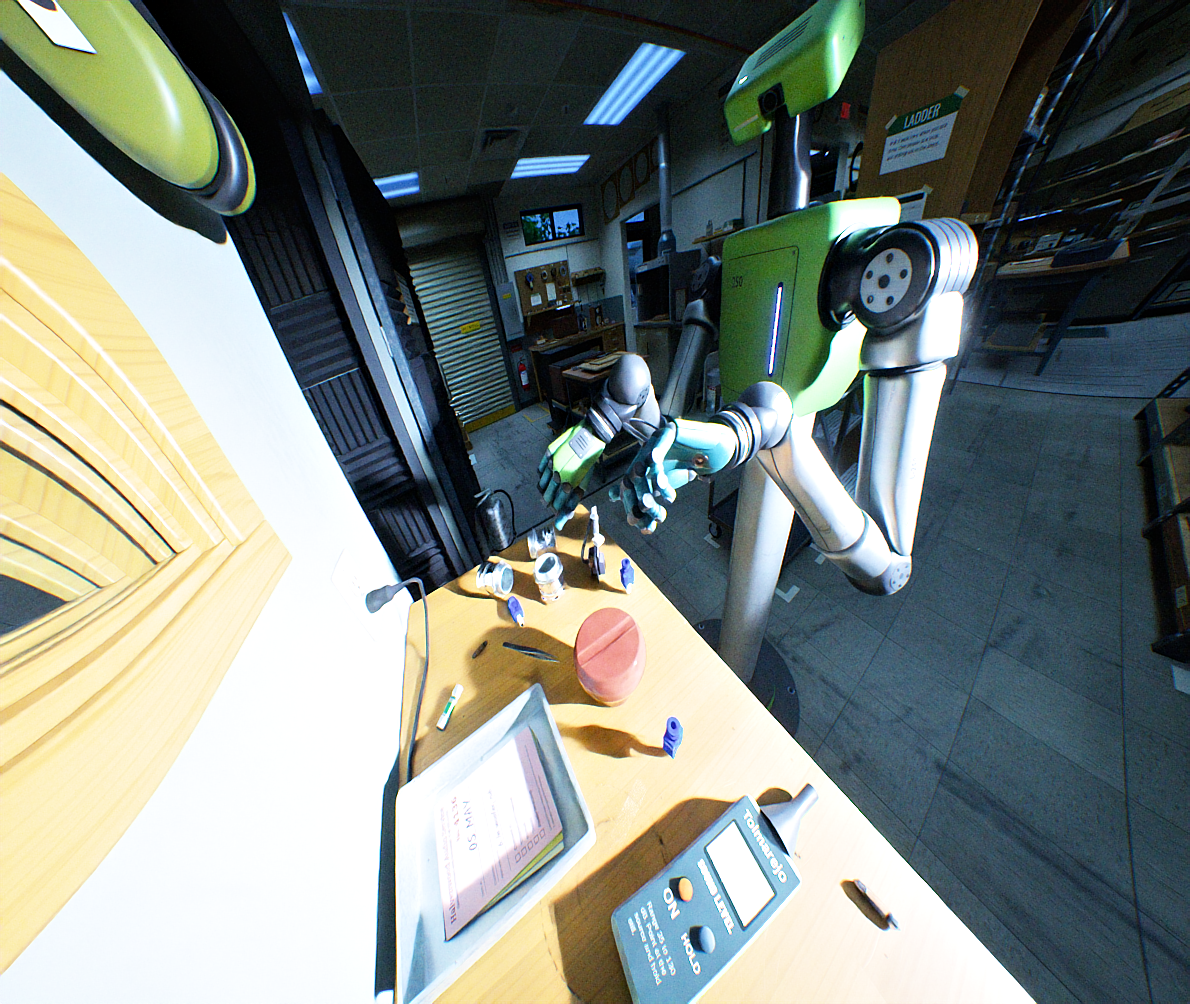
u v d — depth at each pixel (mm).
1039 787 706
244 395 278
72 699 107
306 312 1116
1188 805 652
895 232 295
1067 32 1057
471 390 4749
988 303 2665
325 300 1127
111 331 151
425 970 211
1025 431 1909
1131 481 1382
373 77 1555
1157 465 1329
